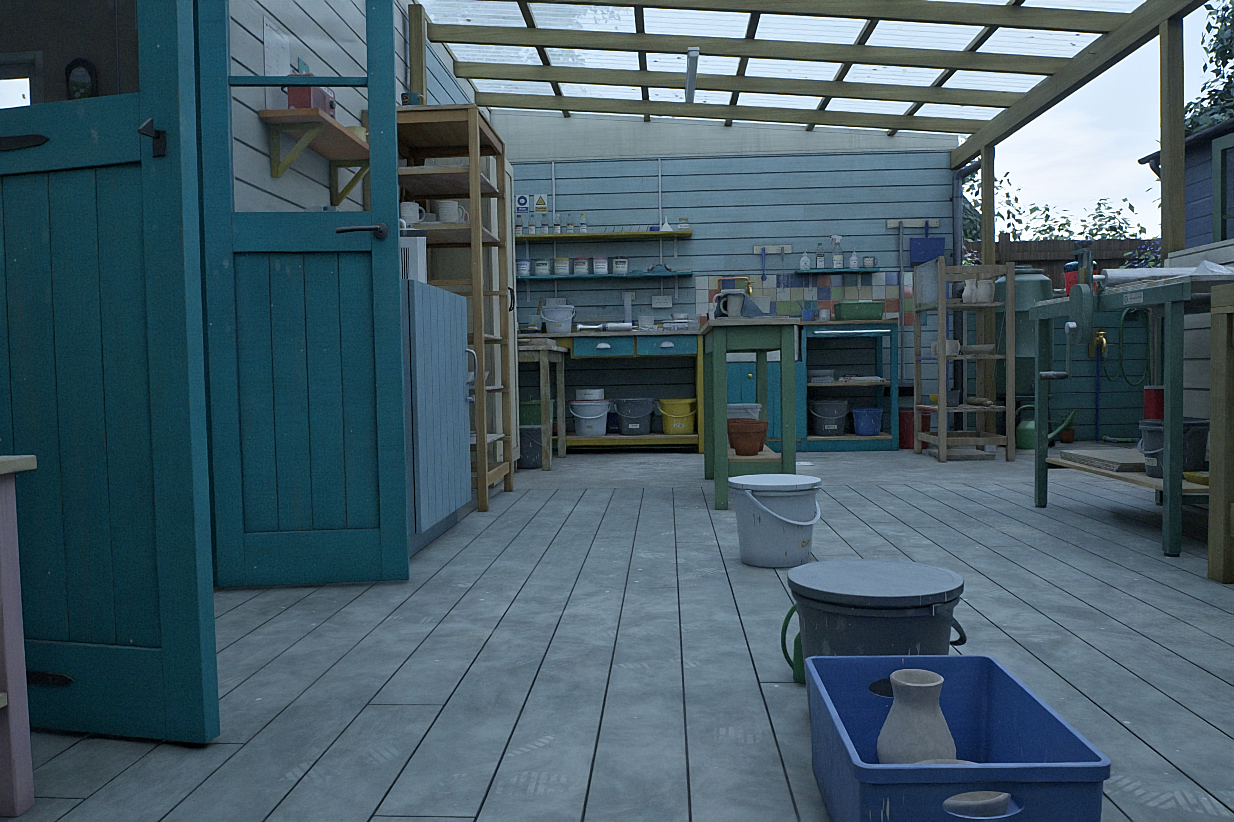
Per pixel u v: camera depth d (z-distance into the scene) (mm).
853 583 1514
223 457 2630
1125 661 1873
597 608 2395
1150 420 3255
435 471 3201
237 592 2635
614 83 5849
